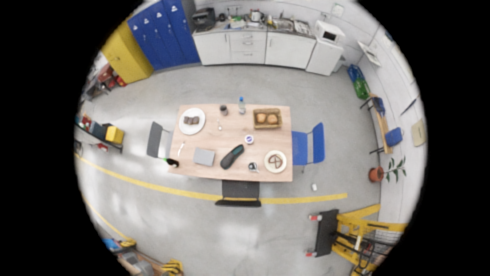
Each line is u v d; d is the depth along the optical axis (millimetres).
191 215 1833
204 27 1709
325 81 2504
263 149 1349
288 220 1816
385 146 1643
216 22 1830
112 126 1950
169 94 2429
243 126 1414
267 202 1899
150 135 1360
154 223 1752
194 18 1453
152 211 1813
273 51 2148
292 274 1517
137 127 2244
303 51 2044
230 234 1763
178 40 1858
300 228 1772
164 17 1267
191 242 1700
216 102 2342
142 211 1797
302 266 1559
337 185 1938
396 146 1537
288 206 1877
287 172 1287
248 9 1728
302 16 1734
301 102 2341
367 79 2242
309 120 2244
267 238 1743
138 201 1845
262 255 1657
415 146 971
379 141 2062
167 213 1822
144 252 1533
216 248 1688
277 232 1767
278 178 1273
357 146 2114
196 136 1389
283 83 2455
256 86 2430
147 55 1999
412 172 1022
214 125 1420
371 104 2262
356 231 1598
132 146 2133
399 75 1159
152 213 1803
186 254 1625
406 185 1127
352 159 2049
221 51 2183
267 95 2374
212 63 2471
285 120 1432
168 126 2232
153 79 2591
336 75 2577
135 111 2356
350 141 2141
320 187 1941
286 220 1817
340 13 1345
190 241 1705
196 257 1620
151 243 1624
